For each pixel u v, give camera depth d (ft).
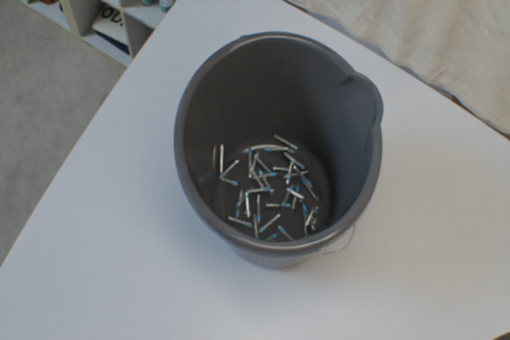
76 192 3.471
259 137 3.580
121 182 3.506
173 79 3.836
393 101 3.786
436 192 3.501
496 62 3.286
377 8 3.678
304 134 3.485
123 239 3.346
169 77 3.843
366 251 3.334
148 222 3.396
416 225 3.405
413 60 3.823
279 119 3.472
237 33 4.009
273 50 3.057
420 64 3.789
